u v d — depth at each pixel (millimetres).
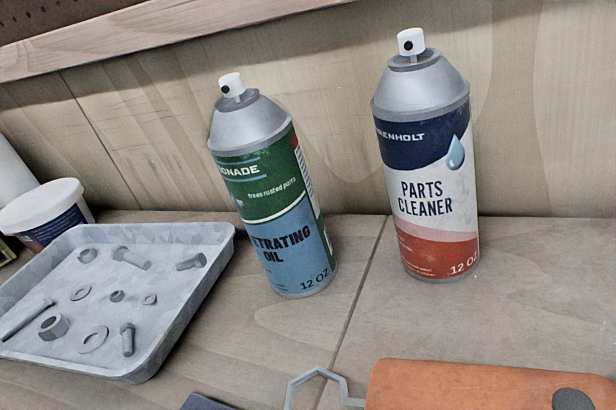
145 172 553
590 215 357
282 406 280
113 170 578
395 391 229
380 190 426
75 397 335
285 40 364
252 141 280
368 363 289
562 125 321
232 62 398
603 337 258
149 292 418
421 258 321
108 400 324
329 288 360
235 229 460
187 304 359
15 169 574
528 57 301
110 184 602
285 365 307
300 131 418
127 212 595
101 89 488
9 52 461
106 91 487
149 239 488
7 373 381
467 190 288
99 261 495
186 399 288
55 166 628
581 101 305
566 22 279
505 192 374
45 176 656
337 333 318
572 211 361
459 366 232
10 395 357
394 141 270
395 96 256
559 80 302
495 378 220
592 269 302
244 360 321
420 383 229
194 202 553
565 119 317
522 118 329
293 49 367
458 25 306
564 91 306
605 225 333
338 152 417
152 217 561
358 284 355
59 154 604
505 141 346
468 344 280
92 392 335
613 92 294
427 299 321
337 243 408
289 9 313
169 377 326
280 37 364
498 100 327
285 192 304
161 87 451
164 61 428
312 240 336
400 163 278
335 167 430
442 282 328
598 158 326
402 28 322
